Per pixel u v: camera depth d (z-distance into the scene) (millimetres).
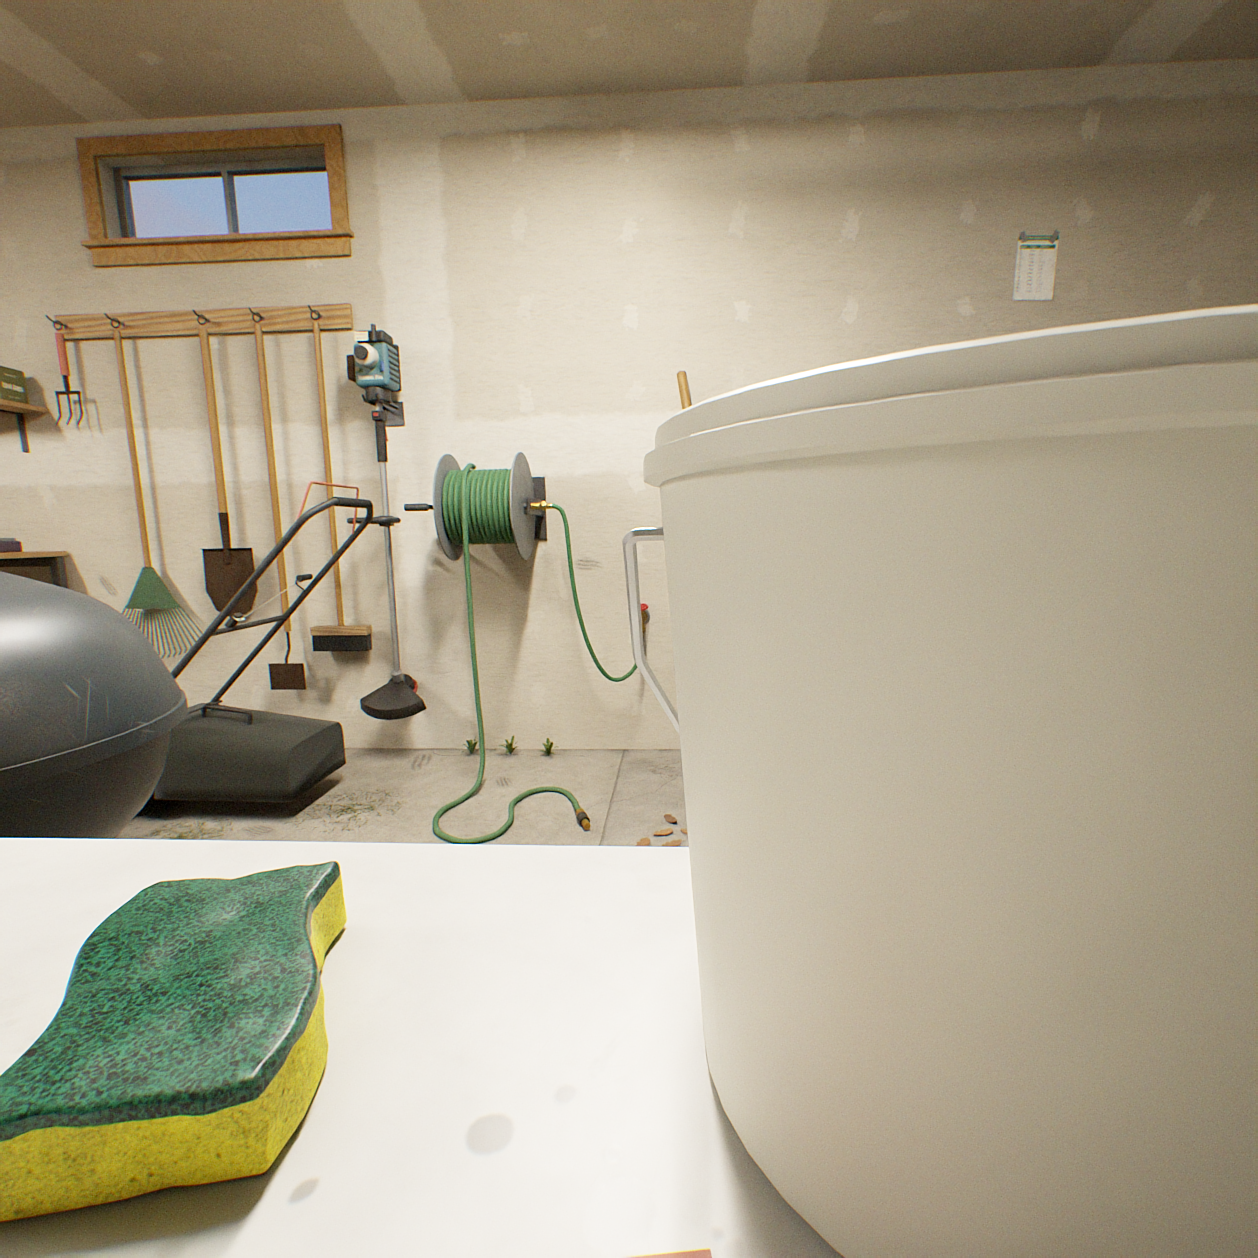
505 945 247
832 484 105
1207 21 2127
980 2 2039
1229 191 2370
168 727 689
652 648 2752
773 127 2421
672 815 2160
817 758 117
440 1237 144
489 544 2483
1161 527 83
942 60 2289
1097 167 2382
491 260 2548
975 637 95
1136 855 92
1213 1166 99
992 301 2471
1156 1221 103
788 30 2139
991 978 104
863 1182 128
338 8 2019
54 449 2762
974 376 88
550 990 222
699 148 2445
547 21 2084
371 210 2544
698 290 2524
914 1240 122
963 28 2144
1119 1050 99
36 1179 147
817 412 100
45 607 623
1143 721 88
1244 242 2393
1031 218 2420
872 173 2426
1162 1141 100
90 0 1969
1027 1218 110
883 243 2461
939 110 2381
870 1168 126
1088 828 94
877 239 2460
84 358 2696
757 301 2518
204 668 2878
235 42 2151
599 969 232
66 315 2654
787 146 2428
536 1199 152
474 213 2525
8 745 538
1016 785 96
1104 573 86
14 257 2648
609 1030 203
